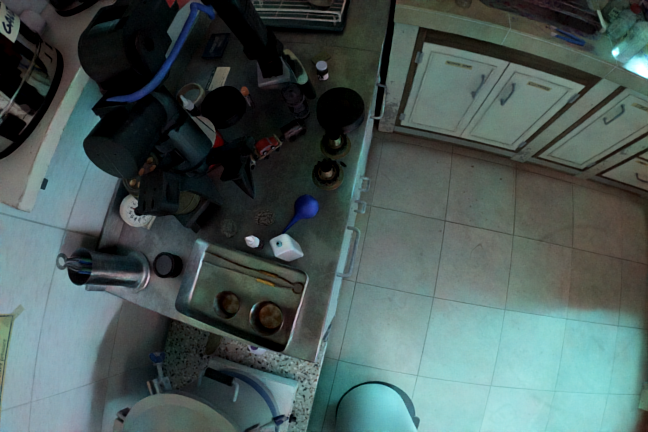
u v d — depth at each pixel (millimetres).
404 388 1294
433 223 1477
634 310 1258
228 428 502
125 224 670
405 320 1374
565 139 1189
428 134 1530
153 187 286
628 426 1096
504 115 1184
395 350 1343
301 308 596
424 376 1301
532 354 1274
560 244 1394
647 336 1210
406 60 1042
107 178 606
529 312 1327
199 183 407
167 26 261
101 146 228
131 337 767
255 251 631
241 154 340
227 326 583
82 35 204
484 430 1203
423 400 1271
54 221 479
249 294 608
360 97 670
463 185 1513
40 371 455
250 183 406
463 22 754
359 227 1499
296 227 637
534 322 1312
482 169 1527
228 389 658
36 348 448
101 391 642
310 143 683
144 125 251
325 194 650
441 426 1230
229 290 613
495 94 1076
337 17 778
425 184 1529
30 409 421
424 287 1405
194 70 770
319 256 619
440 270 1418
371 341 1362
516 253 1405
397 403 1101
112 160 244
